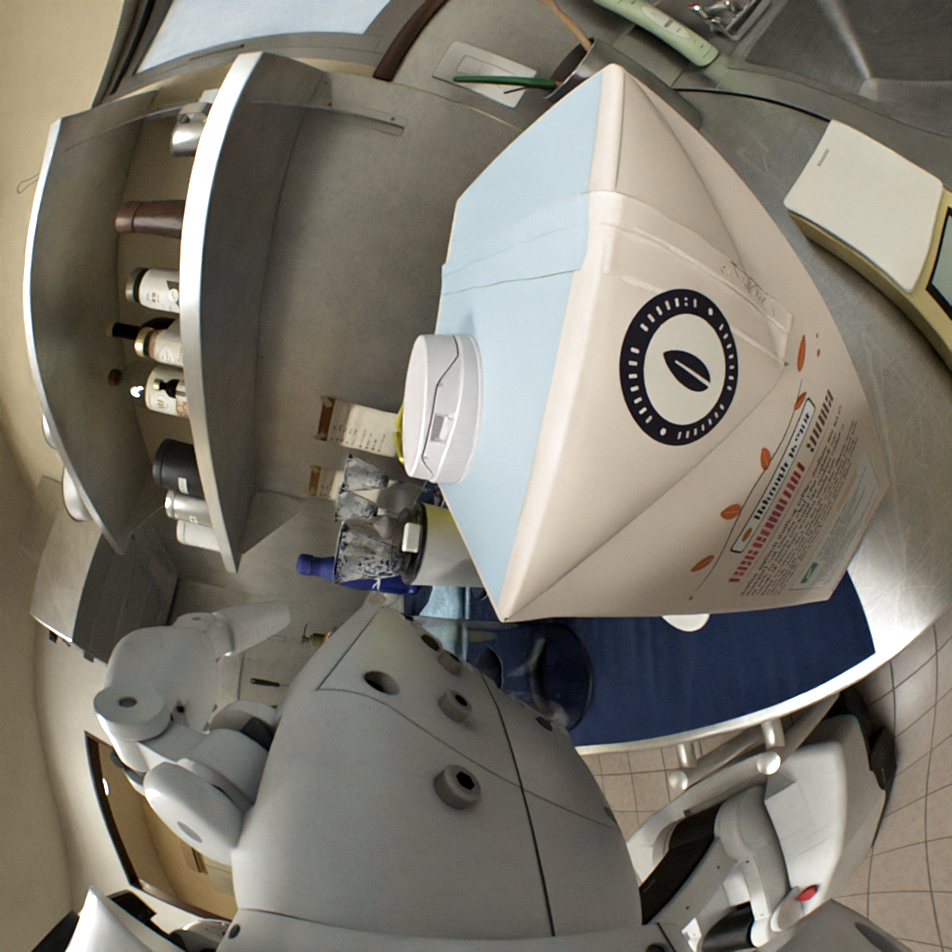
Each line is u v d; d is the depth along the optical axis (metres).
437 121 0.341
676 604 0.061
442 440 0.058
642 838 0.469
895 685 0.313
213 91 0.182
